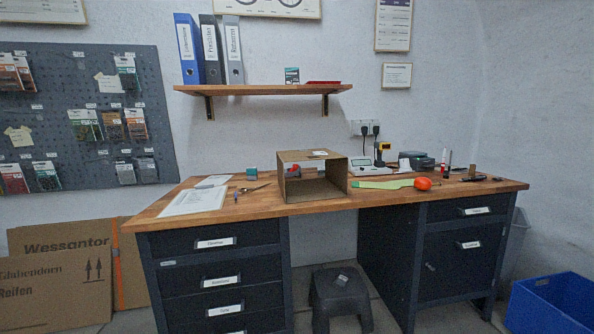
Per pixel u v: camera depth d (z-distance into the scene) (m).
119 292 1.236
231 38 0.941
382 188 0.913
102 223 1.213
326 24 1.247
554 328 0.883
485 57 1.454
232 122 1.271
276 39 1.217
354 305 1.050
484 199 0.927
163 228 0.682
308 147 1.391
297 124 1.342
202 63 1.042
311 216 1.509
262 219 0.766
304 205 0.768
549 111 1.171
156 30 1.108
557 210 1.168
